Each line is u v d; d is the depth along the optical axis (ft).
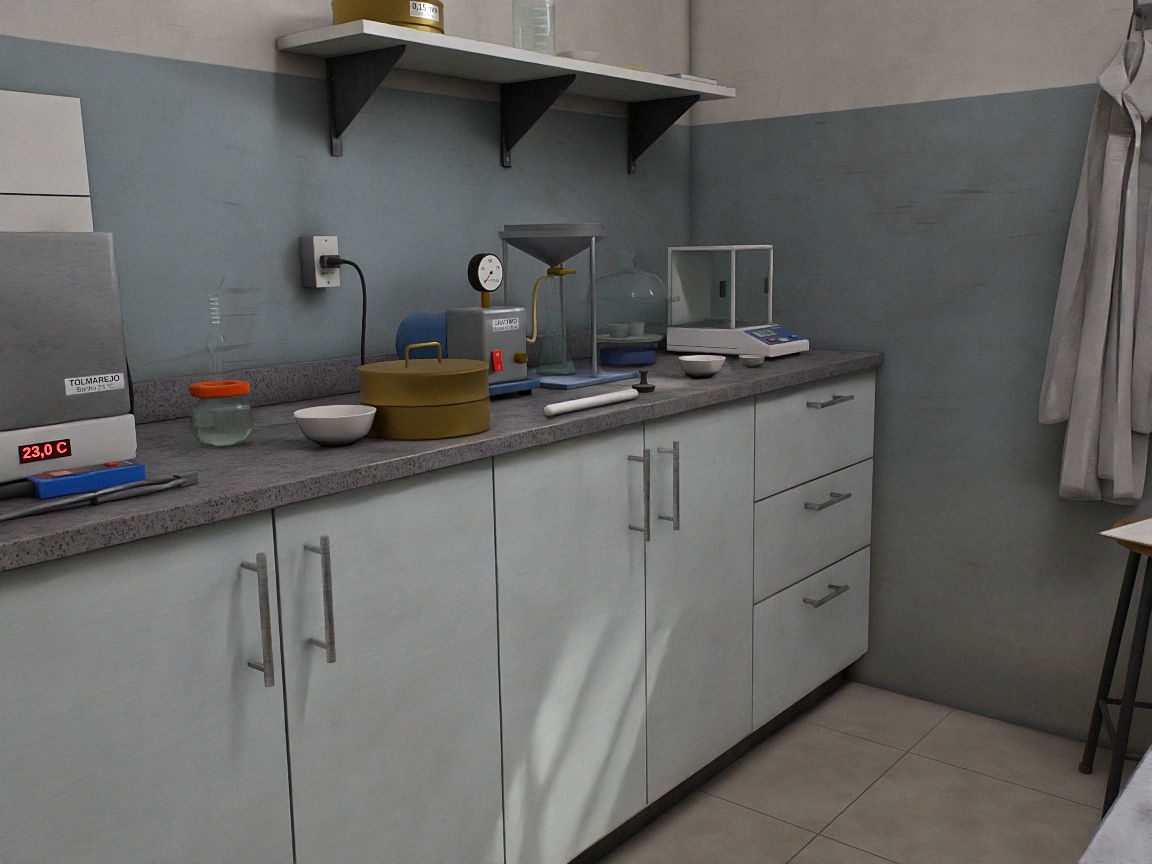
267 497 4.359
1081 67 7.779
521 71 7.380
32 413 4.363
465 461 5.215
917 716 8.924
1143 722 8.150
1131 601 8.077
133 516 3.926
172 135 6.013
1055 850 6.991
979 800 7.603
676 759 7.098
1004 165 8.196
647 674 6.739
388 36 6.106
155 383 5.991
